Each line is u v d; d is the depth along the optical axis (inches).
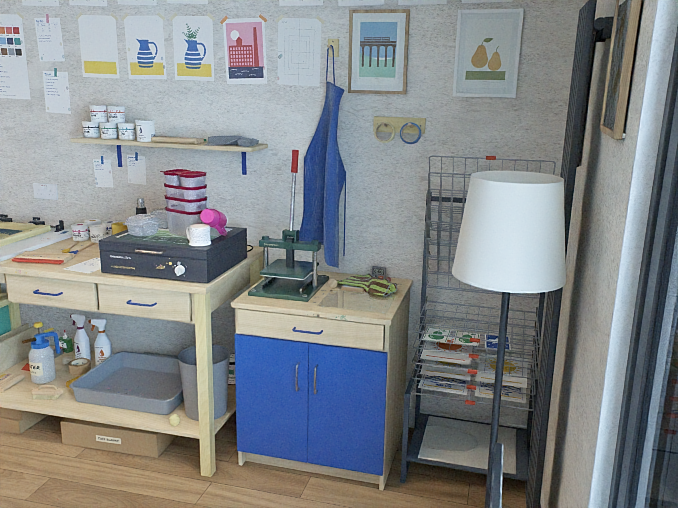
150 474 115.28
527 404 124.81
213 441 114.38
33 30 132.50
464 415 128.76
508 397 108.62
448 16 111.41
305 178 123.98
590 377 64.80
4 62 136.01
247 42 121.60
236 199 130.09
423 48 113.73
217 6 121.43
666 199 47.89
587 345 68.74
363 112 119.18
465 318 123.80
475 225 65.91
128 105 131.15
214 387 116.00
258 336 110.41
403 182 120.44
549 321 80.37
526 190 62.93
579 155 90.00
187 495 109.73
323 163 122.68
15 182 142.70
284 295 111.12
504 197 63.54
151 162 132.97
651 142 51.02
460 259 68.12
